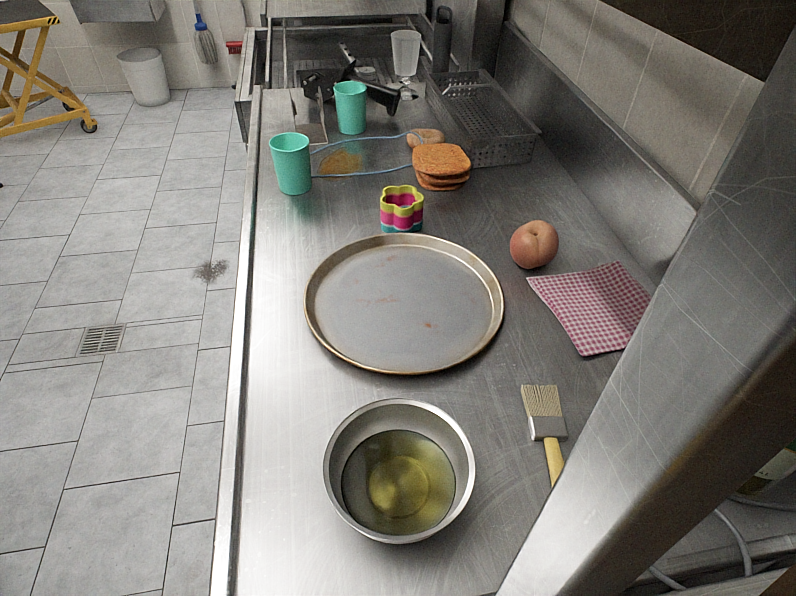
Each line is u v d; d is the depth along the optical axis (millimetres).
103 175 2690
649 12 221
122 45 3264
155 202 2522
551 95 1113
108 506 1439
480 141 1033
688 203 734
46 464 1525
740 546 518
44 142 2928
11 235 2307
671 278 105
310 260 852
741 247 86
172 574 1317
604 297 796
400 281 816
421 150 1028
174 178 2685
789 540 527
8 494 1457
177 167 2765
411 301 784
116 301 2023
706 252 95
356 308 770
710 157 710
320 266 814
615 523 139
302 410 642
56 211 2448
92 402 1684
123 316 1966
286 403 649
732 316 90
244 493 563
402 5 1947
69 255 2218
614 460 136
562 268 853
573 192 1023
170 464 1534
